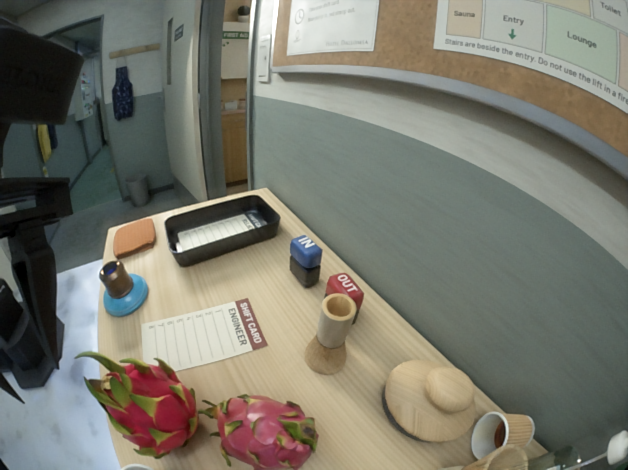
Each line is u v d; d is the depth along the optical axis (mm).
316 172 431
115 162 1823
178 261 356
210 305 314
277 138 524
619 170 67
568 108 92
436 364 226
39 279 66
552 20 66
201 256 374
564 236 131
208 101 1282
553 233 140
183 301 310
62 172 1970
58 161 1844
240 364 248
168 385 145
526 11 80
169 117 1694
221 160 1571
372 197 331
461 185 215
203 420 181
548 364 144
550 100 103
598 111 70
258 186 707
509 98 133
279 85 456
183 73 1214
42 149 1358
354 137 326
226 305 317
